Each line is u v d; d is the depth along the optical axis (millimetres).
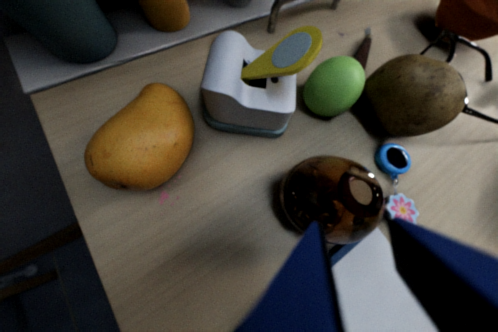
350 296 145
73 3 153
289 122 203
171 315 137
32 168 381
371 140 209
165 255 149
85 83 188
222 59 139
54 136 168
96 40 182
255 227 164
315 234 54
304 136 200
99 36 183
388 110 181
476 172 212
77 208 152
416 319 146
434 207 192
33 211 515
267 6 260
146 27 221
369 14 283
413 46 271
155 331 133
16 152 330
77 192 155
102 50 192
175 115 137
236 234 160
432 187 199
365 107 223
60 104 178
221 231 159
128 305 136
